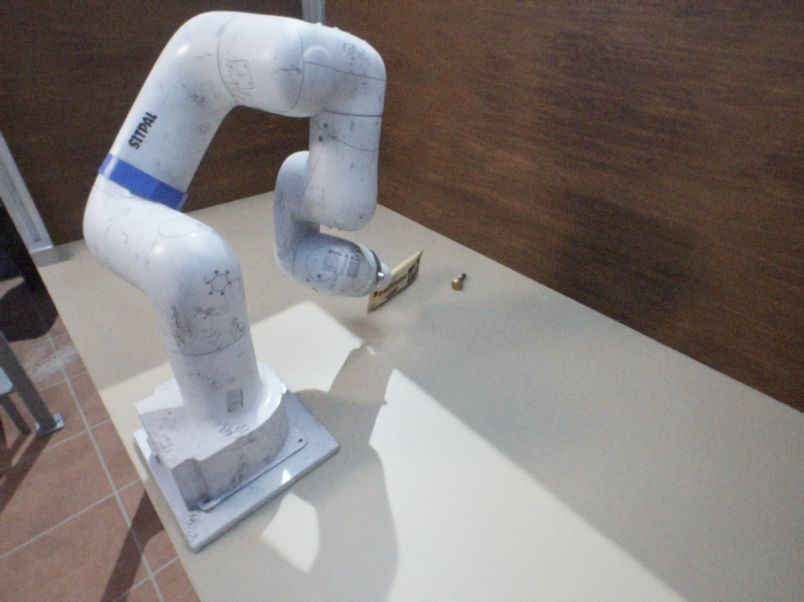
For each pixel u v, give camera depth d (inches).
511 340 28.34
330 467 20.24
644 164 25.62
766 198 22.09
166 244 13.83
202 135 17.76
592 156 27.65
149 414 18.06
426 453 21.10
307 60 14.34
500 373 25.81
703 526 18.77
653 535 18.35
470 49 31.15
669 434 22.72
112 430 57.42
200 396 16.79
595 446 21.89
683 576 17.09
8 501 49.13
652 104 24.22
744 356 25.48
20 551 44.97
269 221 40.85
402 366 25.91
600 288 30.57
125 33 32.50
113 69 32.95
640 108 24.72
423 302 31.35
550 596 16.30
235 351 16.41
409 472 20.22
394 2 34.50
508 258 35.54
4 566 43.78
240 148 42.37
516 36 28.39
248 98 15.70
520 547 17.70
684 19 21.87
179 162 17.31
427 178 38.91
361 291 23.10
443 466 20.56
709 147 23.04
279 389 19.50
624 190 26.98
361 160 18.73
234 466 17.87
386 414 22.92
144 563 44.60
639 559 17.53
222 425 17.66
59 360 67.30
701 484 20.42
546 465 20.87
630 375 26.19
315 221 20.66
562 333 29.19
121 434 21.17
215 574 16.37
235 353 16.45
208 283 14.15
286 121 44.42
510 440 21.95
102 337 26.75
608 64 25.08
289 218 20.77
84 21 30.66
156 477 18.93
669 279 26.97
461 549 17.53
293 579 16.36
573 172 28.93
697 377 26.32
